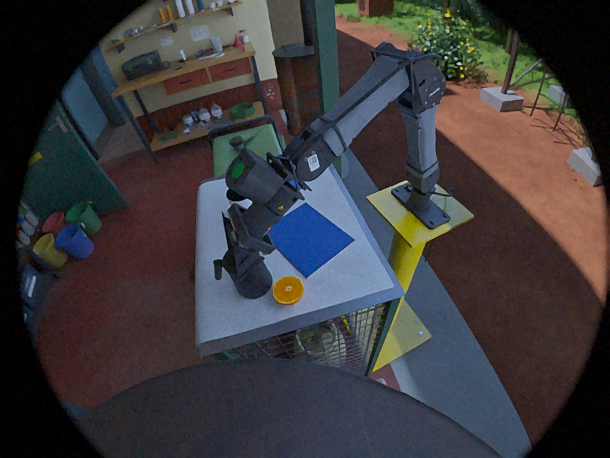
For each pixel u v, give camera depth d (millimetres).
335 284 602
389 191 805
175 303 1758
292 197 453
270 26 2641
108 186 2256
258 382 283
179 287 1837
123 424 249
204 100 3063
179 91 2448
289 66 2188
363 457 210
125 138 3579
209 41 2590
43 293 1776
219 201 830
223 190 865
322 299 583
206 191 865
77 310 1801
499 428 1112
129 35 2116
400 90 402
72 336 1665
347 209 747
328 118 409
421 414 255
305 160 413
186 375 304
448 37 3360
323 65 762
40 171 1936
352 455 211
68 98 2656
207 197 845
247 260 487
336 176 850
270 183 401
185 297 1780
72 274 2036
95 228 2307
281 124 3149
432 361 1363
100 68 3272
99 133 3373
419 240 679
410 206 739
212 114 2939
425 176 611
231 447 214
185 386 287
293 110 2532
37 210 2206
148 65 2362
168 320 1683
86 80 3210
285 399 262
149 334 1631
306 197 798
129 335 1639
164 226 2254
